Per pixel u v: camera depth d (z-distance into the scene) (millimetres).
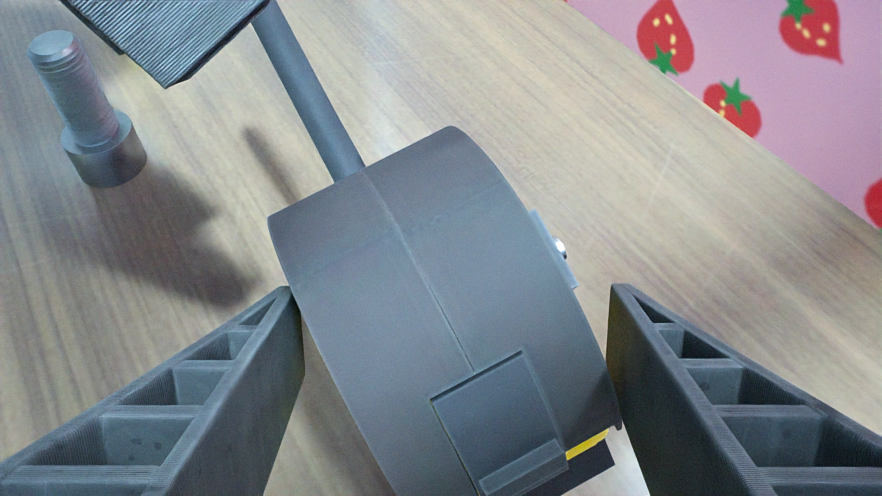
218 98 362
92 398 259
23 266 298
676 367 109
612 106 348
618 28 377
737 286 279
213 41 97
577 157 327
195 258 298
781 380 104
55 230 310
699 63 339
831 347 261
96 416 98
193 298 285
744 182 314
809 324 267
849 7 265
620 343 139
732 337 265
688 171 319
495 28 392
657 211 305
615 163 324
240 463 108
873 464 88
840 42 274
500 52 378
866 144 282
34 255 302
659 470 114
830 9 271
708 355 118
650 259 289
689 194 310
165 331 276
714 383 111
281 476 238
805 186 311
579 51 376
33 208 319
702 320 270
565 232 299
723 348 116
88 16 87
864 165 287
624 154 327
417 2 410
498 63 372
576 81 361
